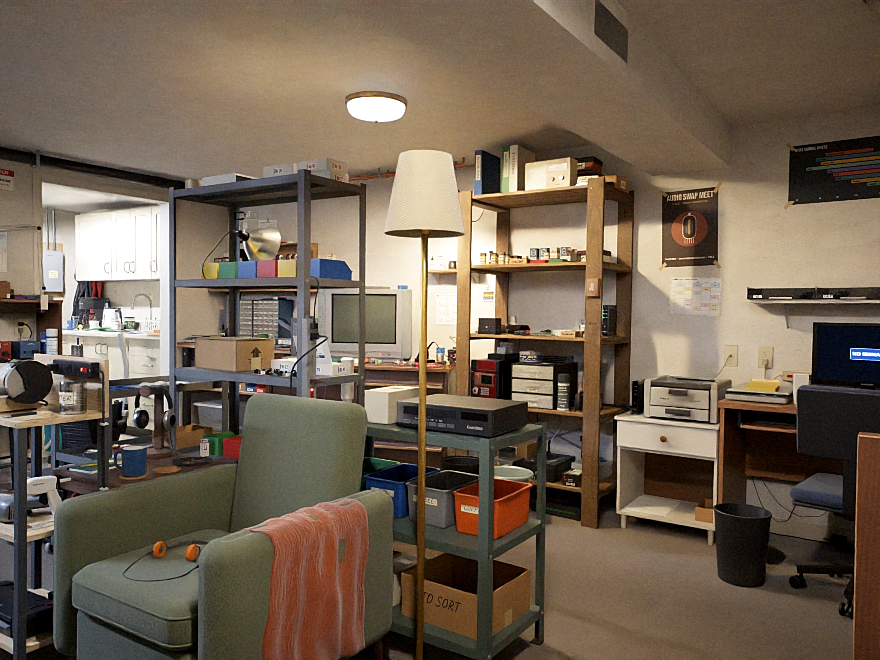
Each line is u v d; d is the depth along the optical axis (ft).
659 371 13.021
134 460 7.846
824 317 11.506
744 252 12.158
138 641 5.899
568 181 12.359
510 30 6.401
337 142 13.711
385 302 14.800
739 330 12.230
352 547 6.415
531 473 12.259
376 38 8.472
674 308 12.840
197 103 11.276
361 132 12.916
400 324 14.731
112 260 21.688
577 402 12.374
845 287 11.333
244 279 8.912
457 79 9.911
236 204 10.637
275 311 17.934
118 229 21.514
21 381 7.226
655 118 9.217
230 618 5.342
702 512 11.499
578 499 13.012
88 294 24.216
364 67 9.479
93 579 6.174
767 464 11.821
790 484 11.843
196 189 9.403
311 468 7.202
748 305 12.141
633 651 7.722
